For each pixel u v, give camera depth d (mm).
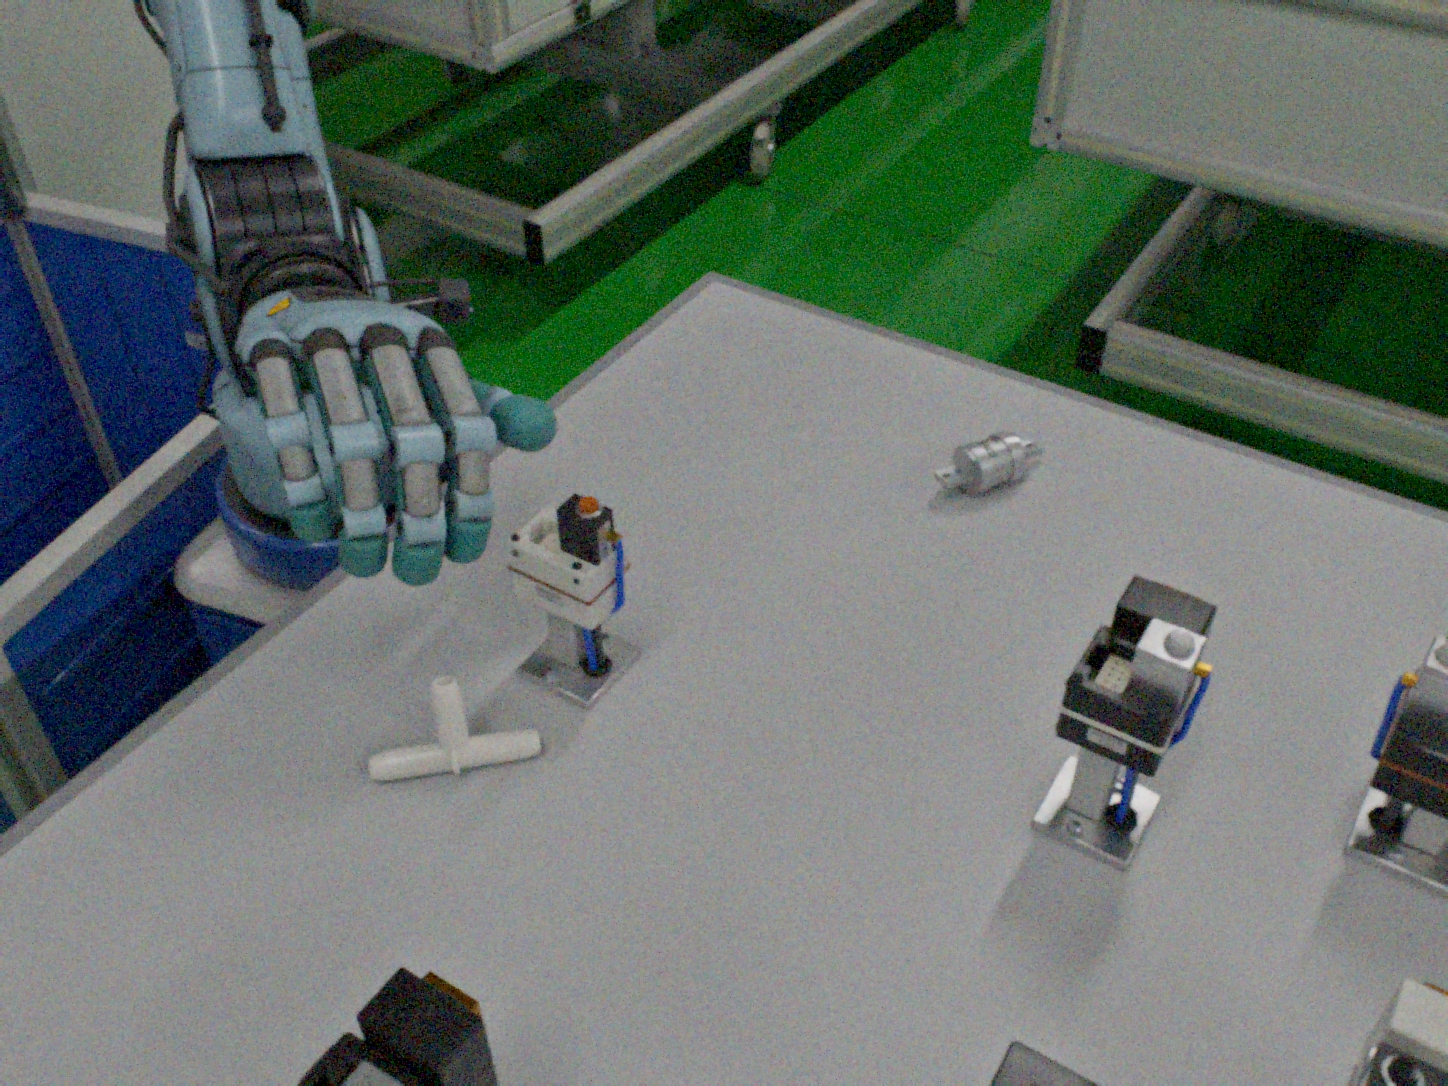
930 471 797
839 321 919
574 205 2406
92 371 1602
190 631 1202
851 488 786
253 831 607
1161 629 537
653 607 713
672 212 2853
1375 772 562
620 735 648
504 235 2411
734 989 549
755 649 690
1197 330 2512
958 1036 534
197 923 572
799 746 643
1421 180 1598
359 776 630
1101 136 1762
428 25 2032
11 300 1507
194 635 1208
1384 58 1546
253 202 740
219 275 750
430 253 2727
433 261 2704
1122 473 796
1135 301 2182
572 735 648
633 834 605
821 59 2992
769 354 889
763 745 643
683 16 3664
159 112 1818
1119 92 1733
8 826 1127
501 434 617
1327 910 576
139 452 1669
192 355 1517
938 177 2968
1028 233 2783
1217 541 751
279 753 640
